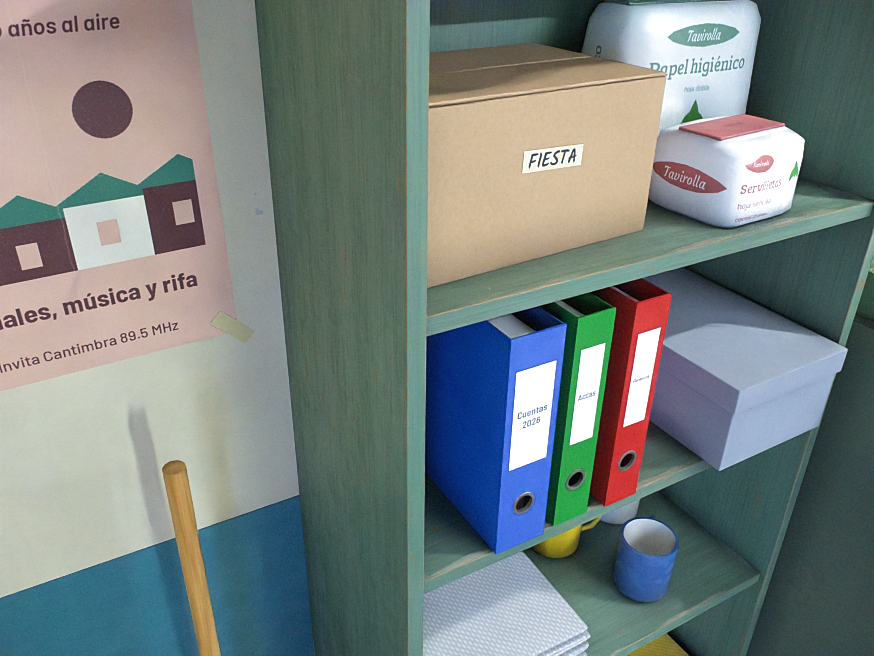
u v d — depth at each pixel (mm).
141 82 697
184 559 758
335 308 713
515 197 655
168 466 715
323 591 1010
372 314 637
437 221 619
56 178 696
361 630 892
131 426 842
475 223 642
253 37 731
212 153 758
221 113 746
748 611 1176
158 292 791
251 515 980
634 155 714
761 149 746
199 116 736
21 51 640
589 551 1170
